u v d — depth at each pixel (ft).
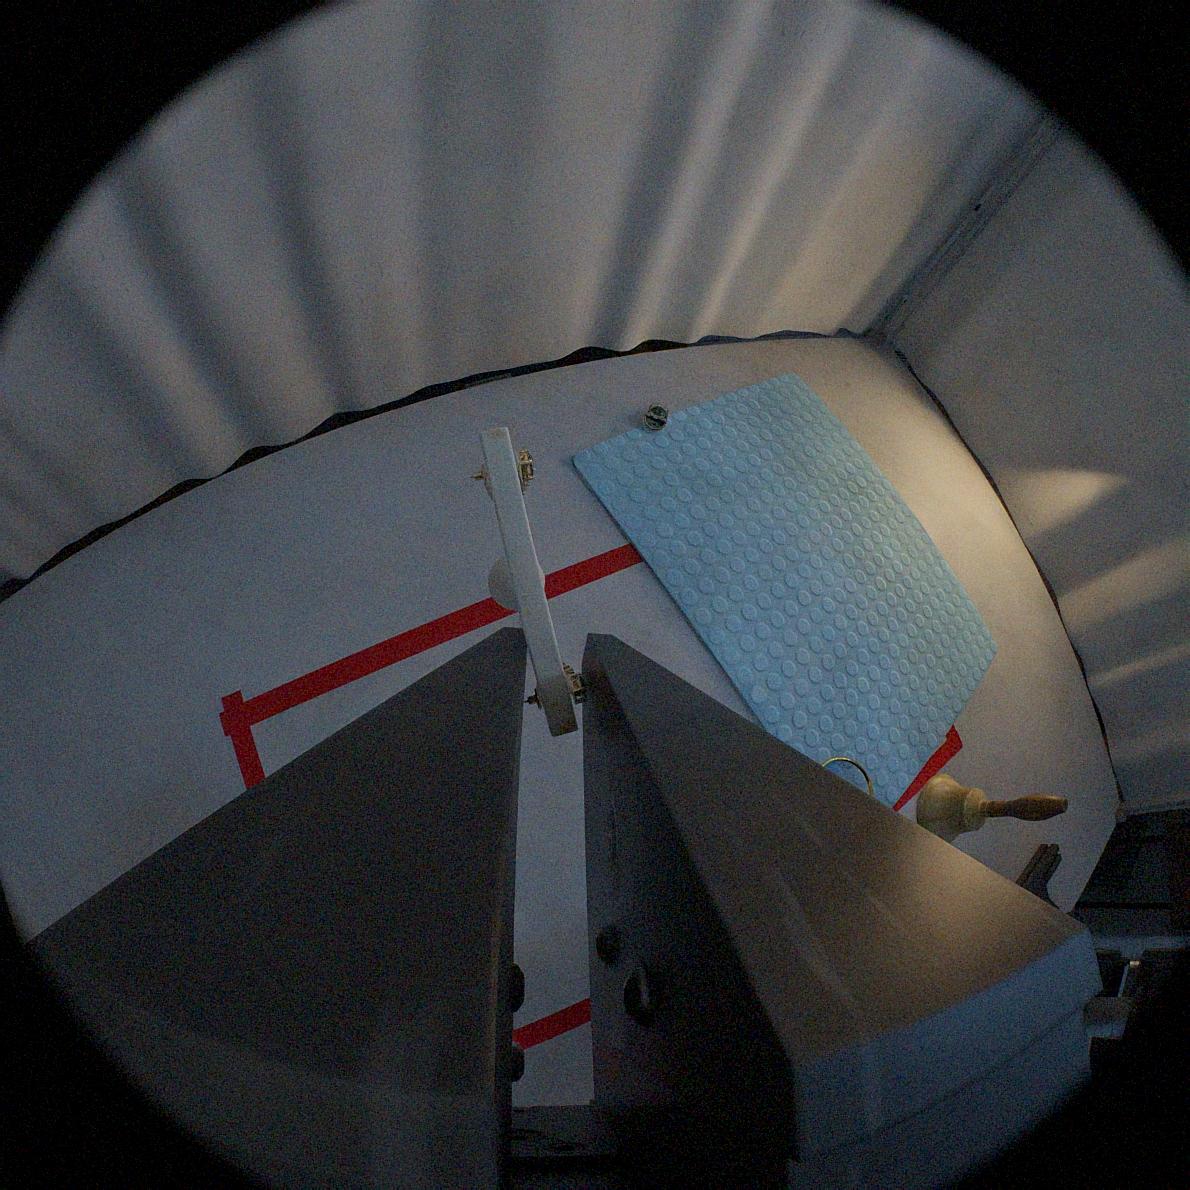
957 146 0.997
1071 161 0.846
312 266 0.869
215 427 1.115
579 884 1.113
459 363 1.476
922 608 1.628
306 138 0.554
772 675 1.397
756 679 1.382
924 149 1.041
